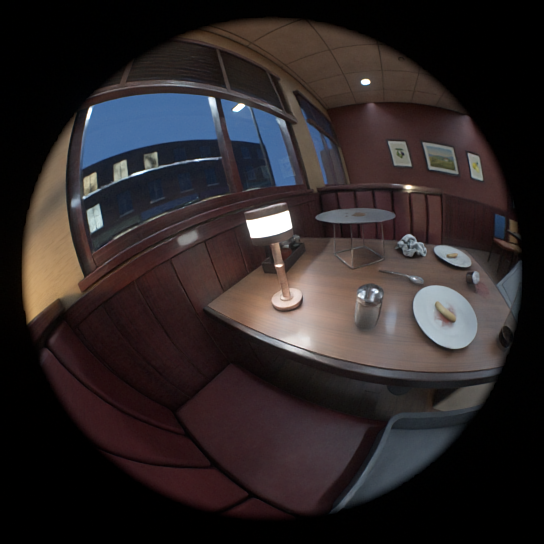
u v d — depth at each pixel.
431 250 0.446
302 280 0.543
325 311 0.379
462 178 0.723
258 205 0.707
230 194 0.605
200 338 0.513
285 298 0.437
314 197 1.147
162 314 0.399
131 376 0.265
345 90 1.005
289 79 0.787
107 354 0.212
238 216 0.608
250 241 0.682
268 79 0.527
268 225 0.322
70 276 0.136
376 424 0.207
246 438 0.273
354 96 1.118
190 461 0.113
